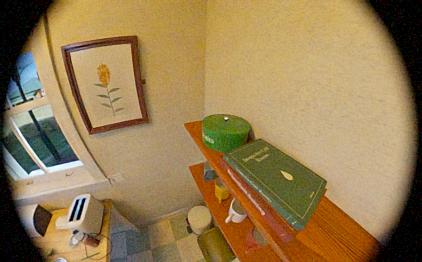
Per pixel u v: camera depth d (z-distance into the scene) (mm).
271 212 162
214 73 557
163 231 1091
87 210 455
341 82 142
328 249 104
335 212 158
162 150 775
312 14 135
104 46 338
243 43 336
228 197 513
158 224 1157
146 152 721
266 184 194
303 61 196
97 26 284
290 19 178
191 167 683
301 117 240
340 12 92
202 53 579
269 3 199
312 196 160
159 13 377
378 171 101
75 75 324
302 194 167
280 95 279
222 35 417
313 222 153
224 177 267
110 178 656
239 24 318
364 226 109
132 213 940
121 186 740
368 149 117
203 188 556
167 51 495
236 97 453
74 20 216
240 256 290
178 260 836
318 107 197
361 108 121
